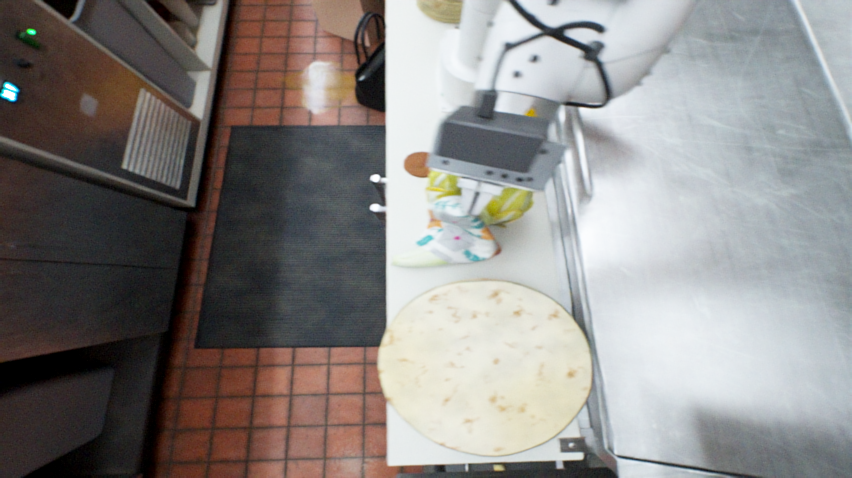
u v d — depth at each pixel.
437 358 0.390
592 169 0.438
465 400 0.378
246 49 1.644
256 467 1.157
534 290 0.414
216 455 1.165
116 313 0.976
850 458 0.295
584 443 0.387
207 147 1.488
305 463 1.162
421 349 0.392
